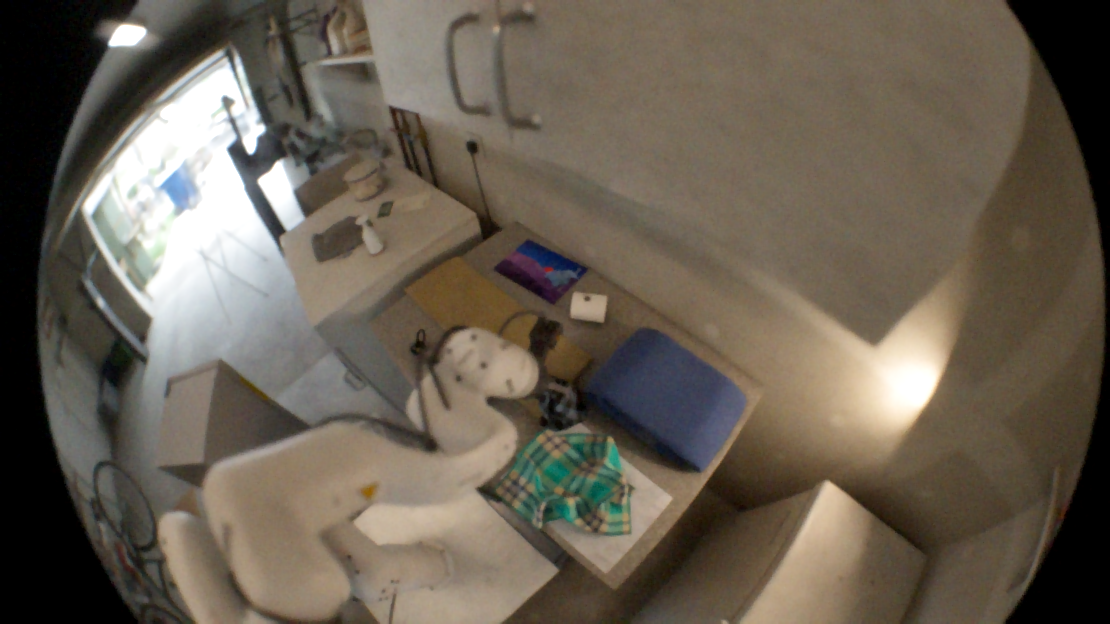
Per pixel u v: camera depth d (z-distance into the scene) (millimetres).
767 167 209
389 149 1706
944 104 85
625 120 271
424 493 269
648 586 1167
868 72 114
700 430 671
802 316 597
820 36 121
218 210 3412
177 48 806
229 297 2234
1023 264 174
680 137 246
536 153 383
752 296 670
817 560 538
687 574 1024
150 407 1429
